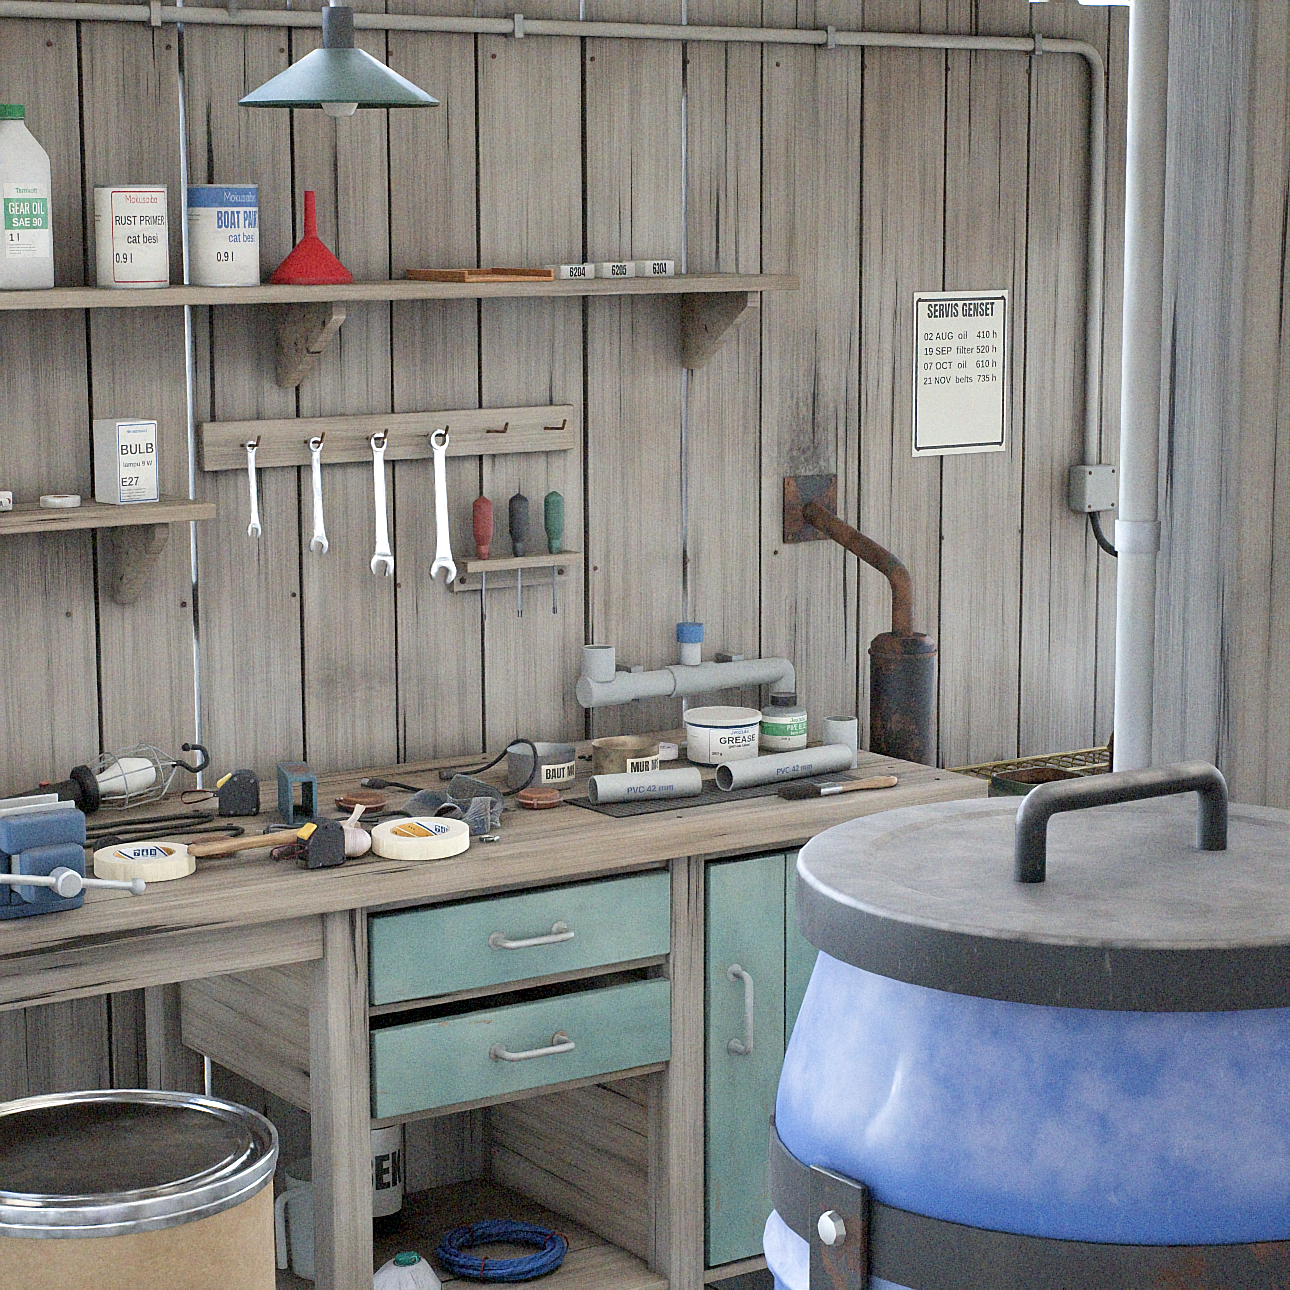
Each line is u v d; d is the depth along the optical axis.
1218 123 1.504
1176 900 1.231
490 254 4.487
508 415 4.517
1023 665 5.210
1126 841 1.344
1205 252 1.518
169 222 4.182
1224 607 1.527
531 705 4.632
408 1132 4.601
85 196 4.109
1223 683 1.532
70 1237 3.130
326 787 4.321
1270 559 1.529
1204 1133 1.169
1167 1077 1.172
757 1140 4.217
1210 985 1.160
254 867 3.801
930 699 4.707
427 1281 4.085
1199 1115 1.170
